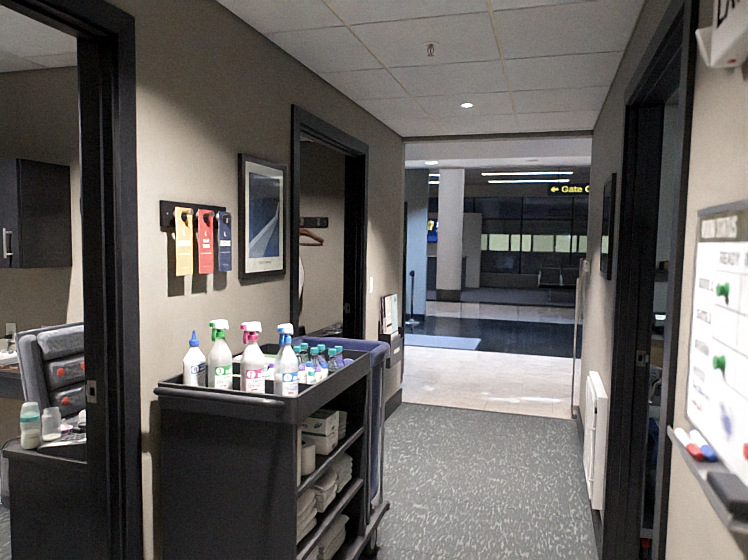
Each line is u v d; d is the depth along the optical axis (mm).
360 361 2301
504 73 3034
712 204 1129
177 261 1918
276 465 1759
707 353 1080
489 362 7097
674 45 1651
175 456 1869
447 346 8066
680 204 1339
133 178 1748
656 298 4269
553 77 3069
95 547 1814
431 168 10282
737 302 924
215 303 2243
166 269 1945
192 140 2057
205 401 1807
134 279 1771
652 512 2855
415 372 6484
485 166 9866
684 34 1358
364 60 2839
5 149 3214
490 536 2904
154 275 1887
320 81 3161
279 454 1753
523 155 6898
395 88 3352
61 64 3001
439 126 4466
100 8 1595
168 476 1883
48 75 3087
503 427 4617
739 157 979
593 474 2828
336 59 2831
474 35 2466
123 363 1741
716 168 1112
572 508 3228
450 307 12913
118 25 1663
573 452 4093
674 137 4156
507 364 7000
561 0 2094
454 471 3716
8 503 3095
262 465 1774
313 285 5289
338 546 2369
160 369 1936
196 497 1856
